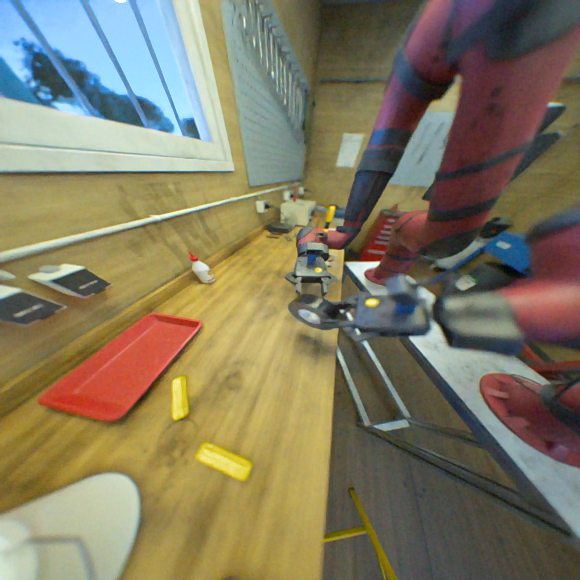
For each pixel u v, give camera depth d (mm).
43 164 271
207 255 740
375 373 1150
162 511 230
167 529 219
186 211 545
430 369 437
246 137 728
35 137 263
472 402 361
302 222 1330
